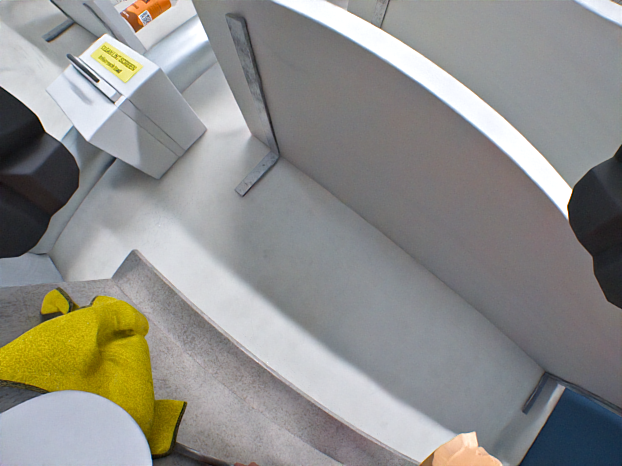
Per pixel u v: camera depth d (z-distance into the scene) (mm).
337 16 123
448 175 167
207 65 370
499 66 281
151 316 350
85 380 152
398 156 191
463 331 394
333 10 124
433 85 118
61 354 144
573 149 284
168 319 352
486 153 125
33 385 127
